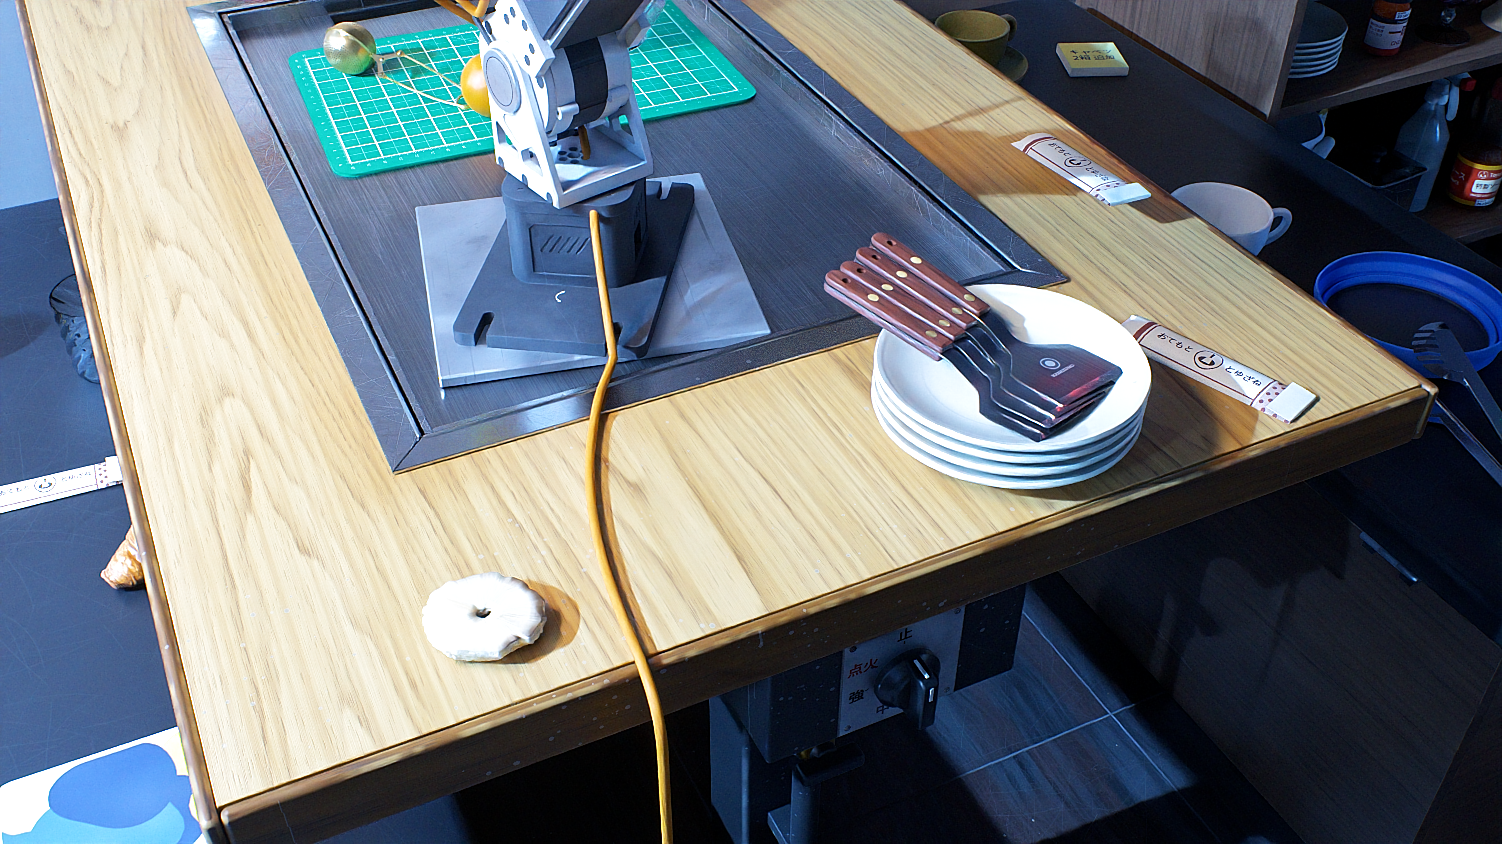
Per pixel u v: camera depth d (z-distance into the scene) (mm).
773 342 939
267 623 752
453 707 709
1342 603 1319
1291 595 1381
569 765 1544
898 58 1273
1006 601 854
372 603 763
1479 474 1259
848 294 884
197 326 957
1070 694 1621
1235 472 860
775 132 1197
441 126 1198
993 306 905
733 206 1105
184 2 1363
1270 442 866
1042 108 1203
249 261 1018
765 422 880
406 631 747
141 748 1023
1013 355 862
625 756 1553
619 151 974
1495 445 1288
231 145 1148
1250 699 1484
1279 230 1504
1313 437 876
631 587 772
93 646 1101
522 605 745
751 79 1272
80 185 1099
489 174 1142
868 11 1351
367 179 1135
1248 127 1755
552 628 749
